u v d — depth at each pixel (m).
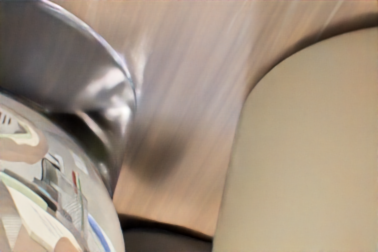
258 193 0.134
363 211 0.117
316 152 0.129
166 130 0.185
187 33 0.158
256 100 0.155
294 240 0.120
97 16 0.159
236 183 0.145
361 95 0.133
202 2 0.151
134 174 0.202
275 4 0.148
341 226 0.117
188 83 0.170
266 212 0.129
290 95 0.144
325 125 0.132
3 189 0.076
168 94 0.174
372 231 0.114
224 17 0.153
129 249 0.210
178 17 0.155
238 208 0.138
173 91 0.173
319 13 0.147
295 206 0.125
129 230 0.218
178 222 0.217
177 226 0.219
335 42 0.145
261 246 0.125
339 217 0.118
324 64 0.143
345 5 0.145
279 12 0.149
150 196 0.209
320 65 0.143
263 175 0.136
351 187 0.121
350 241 0.114
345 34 0.145
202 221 0.214
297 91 0.143
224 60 0.162
